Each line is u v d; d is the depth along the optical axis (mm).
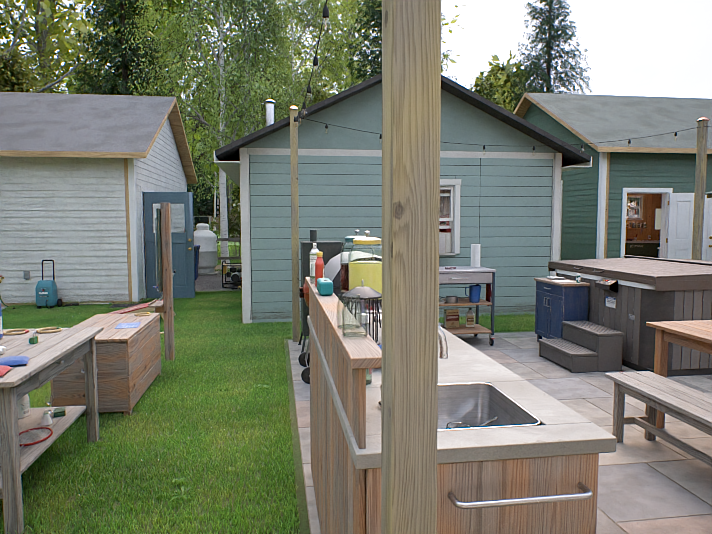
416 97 959
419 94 959
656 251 14007
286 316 8006
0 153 9152
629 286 5451
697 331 3596
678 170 11240
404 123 958
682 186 11282
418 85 958
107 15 19019
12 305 9570
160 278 5614
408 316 986
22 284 9616
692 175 11295
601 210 11056
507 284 8472
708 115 13058
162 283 5711
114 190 9708
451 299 6513
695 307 5155
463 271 6374
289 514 2727
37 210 9560
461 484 1349
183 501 2887
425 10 950
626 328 5509
